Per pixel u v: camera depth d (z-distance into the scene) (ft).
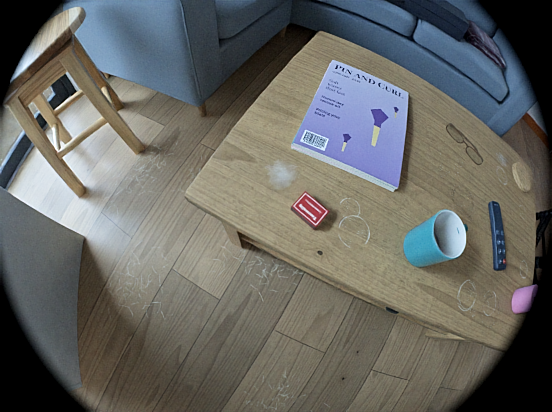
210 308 2.376
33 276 1.520
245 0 2.315
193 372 2.076
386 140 1.524
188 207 2.790
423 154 1.577
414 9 2.478
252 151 1.502
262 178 1.436
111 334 2.132
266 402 1.981
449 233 1.152
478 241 1.333
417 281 1.231
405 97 1.718
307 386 2.072
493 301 1.153
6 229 1.218
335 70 1.768
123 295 2.337
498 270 1.218
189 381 2.026
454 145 1.646
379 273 1.249
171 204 2.792
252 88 3.545
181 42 1.952
